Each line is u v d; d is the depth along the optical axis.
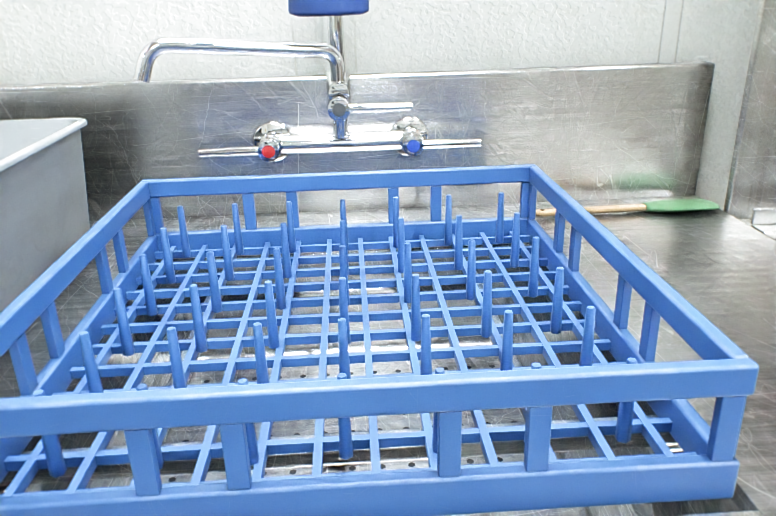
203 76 0.972
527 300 0.942
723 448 0.421
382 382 0.391
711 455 0.424
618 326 0.589
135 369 0.580
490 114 0.987
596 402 0.402
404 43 0.972
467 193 1.029
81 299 0.748
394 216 0.822
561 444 0.502
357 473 0.449
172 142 0.975
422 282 0.747
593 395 0.399
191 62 0.964
